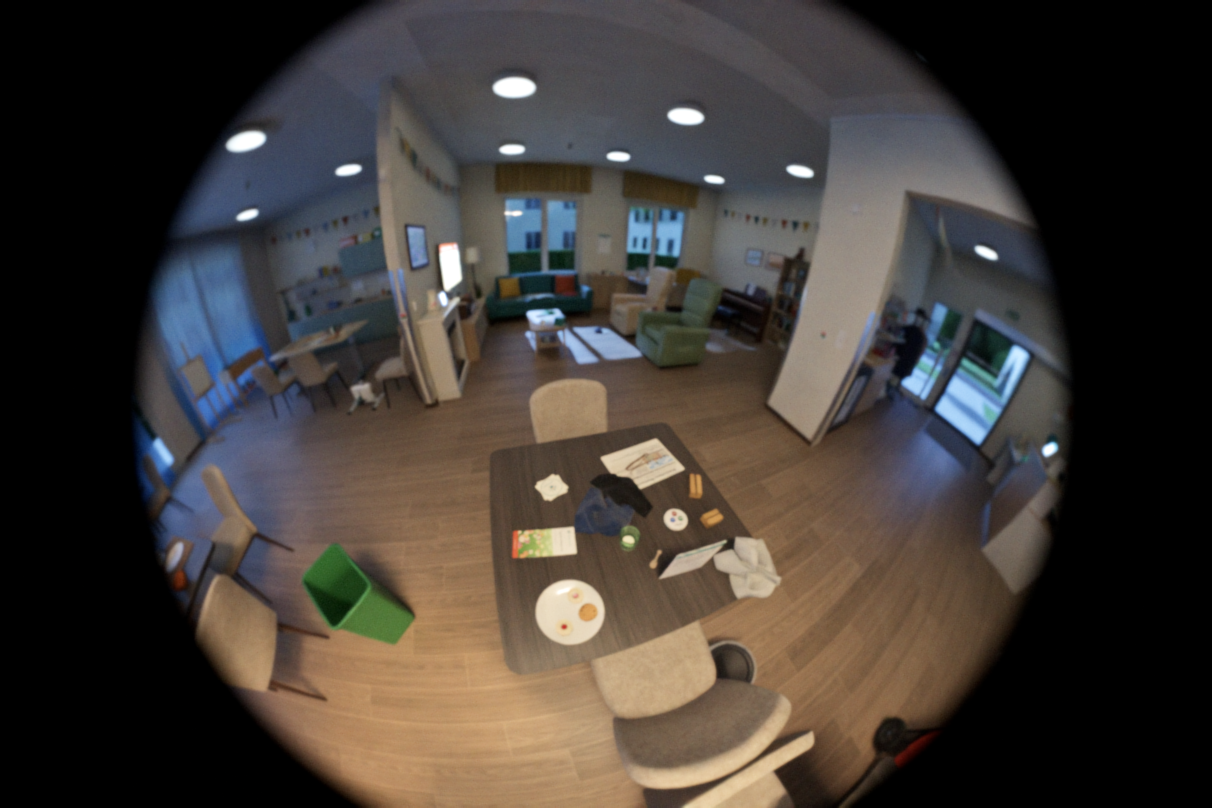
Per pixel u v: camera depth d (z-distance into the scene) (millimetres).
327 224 3006
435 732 523
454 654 888
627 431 1314
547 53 955
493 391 2929
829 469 2056
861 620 908
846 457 2185
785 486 1919
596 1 454
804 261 3507
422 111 1417
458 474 1909
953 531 1157
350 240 3285
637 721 483
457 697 706
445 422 2422
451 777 350
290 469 1580
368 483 1687
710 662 660
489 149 2972
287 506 1274
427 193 2186
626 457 1158
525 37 740
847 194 1335
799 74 725
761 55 688
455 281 3545
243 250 1862
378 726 436
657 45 842
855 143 1017
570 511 923
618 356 3844
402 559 1263
